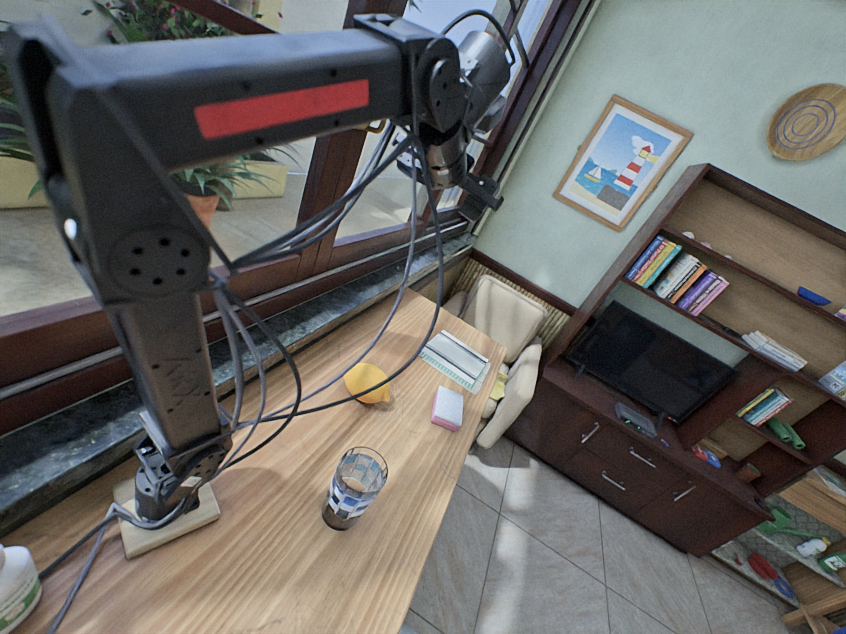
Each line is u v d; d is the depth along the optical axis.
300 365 0.705
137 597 0.356
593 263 1.998
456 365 0.941
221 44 0.203
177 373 0.284
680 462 1.804
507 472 1.996
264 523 0.457
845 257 1.594
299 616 0.398
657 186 1.762
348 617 0.416
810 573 2.093
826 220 1.593
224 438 0.380
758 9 1.431
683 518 1.937
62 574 0.347
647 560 1.921
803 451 1.783
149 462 0.383
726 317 1.842
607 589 1.669
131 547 0.373
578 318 1.936
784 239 1.644
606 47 1.636
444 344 1.000
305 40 0.231
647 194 1.775
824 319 1.703
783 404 1.701
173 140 0.186
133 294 0.204
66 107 0.140
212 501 0.438
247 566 0.414
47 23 0.166
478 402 0.860
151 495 0.368
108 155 0.159
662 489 1.917
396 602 0.450
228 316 0.273
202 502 0.433
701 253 1.777
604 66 1.664
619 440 1.898
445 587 1.366
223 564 0.406
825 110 1.464
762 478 1.901
